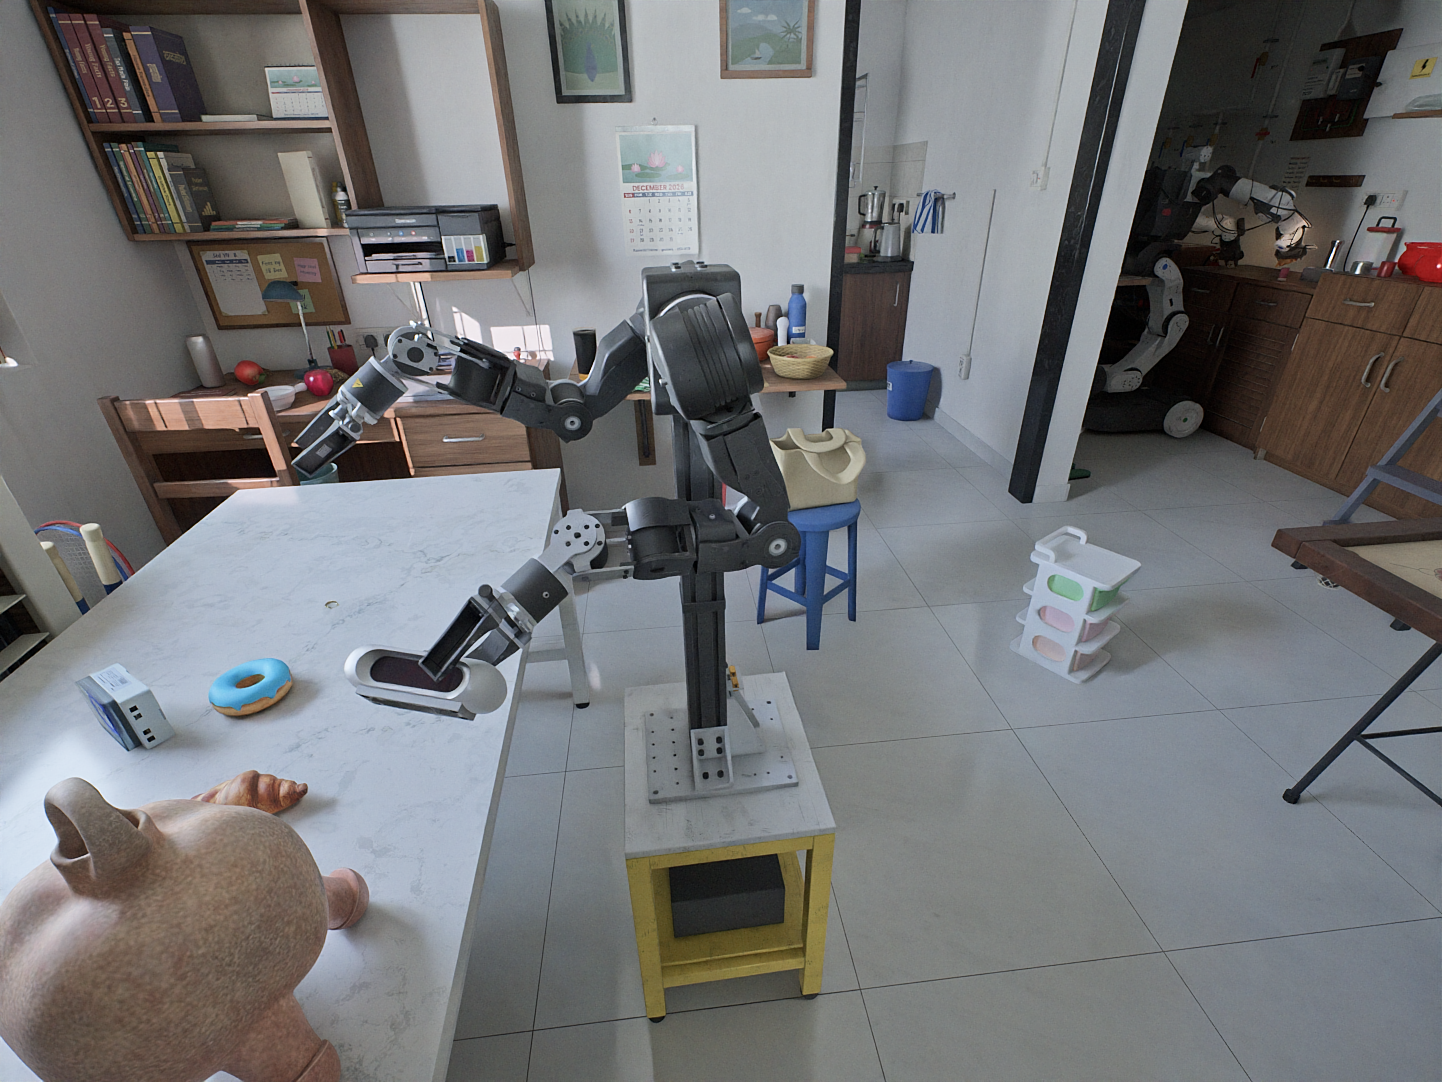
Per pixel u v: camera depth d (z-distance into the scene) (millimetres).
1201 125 4157
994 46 3154
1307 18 3473
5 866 690
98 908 423
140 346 2047
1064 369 2761
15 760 820
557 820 1587
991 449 3420
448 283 2366
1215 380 3700
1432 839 1493
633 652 2146
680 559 727
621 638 2213
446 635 641
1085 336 2703
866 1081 1117
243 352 2404
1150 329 3753
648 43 2098
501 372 925
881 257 4296
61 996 397
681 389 632
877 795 1630
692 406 649
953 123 3612
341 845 703
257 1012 472
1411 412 2698
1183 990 1230
